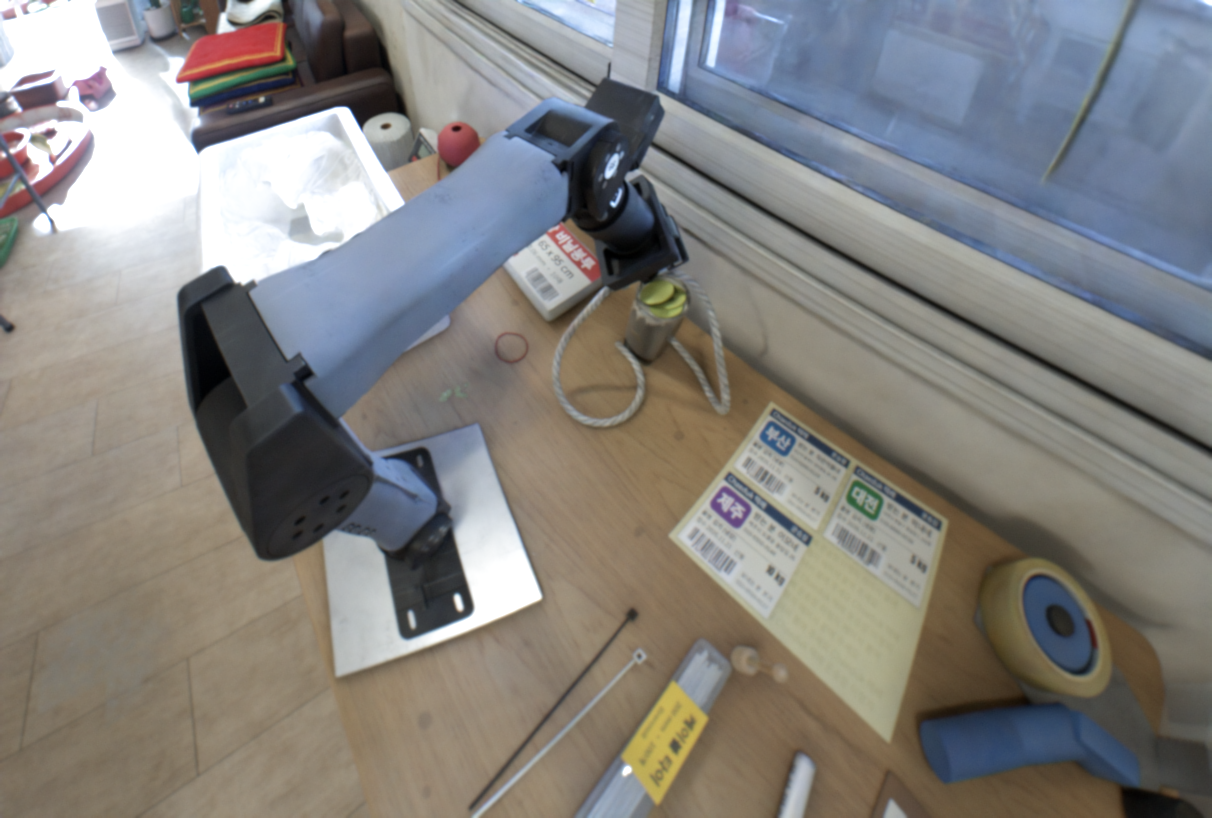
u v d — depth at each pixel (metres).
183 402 0.672
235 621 0.282
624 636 0.162
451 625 0.165
